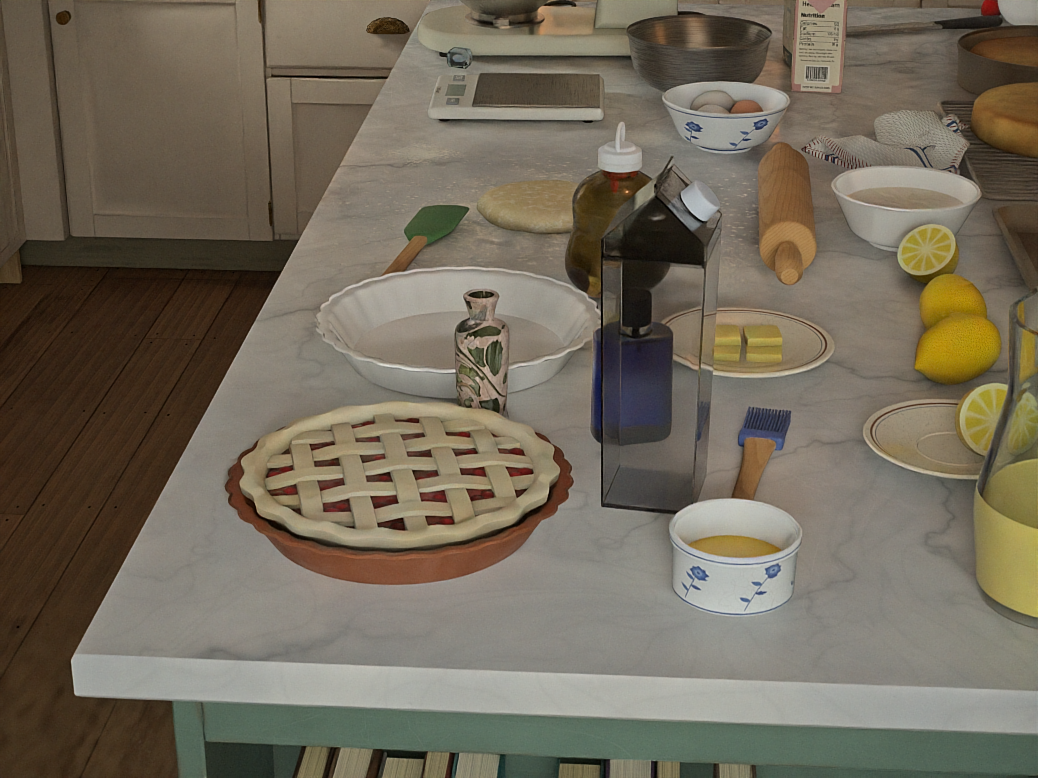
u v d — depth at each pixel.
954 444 1.516
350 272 1.901
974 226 2.031
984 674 1.219
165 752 2.737
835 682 1.212
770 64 2.676
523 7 2.707
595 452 1.521
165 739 2.767
